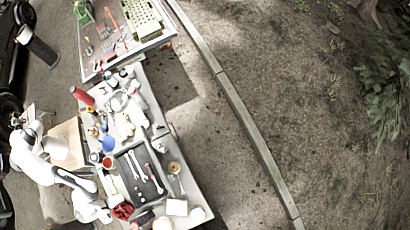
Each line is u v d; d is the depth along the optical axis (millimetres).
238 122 1915
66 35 2235
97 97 1177
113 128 1129
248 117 1812
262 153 1735
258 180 1787
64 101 1959
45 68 2098
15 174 1698
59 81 2033
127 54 1398
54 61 2056
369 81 1487
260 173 1798
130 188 1020
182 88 1992
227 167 1816
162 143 1112
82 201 655
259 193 1757
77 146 1089
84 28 1497
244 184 1778
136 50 1405
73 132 1110
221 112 1937
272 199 1741
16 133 517
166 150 1102
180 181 1061
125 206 996
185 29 2122
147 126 1085
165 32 1446
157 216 1014
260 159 1826
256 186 1769
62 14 2394
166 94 1977
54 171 556
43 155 1797
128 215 976
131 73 1156
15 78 2093
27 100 1978
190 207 1030
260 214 1707
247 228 1674
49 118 1911
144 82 1200
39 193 1672
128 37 1442
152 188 1024
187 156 1834
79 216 606
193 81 2011
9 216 790
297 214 1593
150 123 1139
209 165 1819
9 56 1606
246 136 1884
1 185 848
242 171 1807
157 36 1437
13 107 1613
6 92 1525
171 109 1937
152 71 2039
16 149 467
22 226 1493
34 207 1613
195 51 2099
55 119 1909
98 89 1191
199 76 2025
